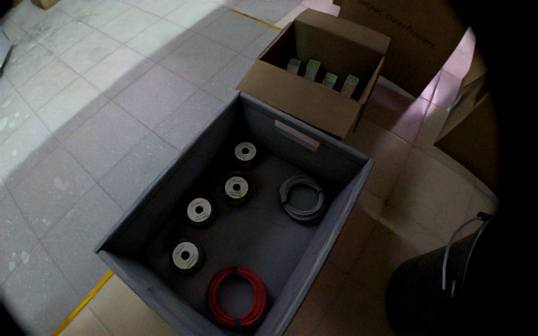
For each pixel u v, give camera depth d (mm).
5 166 630
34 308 453
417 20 532
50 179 603
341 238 505
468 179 546
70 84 769
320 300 451
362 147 605
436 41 527
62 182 597
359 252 488
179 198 506
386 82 707
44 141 663
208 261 482
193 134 647
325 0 935
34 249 517
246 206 532
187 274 472
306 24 607
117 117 688
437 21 493
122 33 886
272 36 827
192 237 506
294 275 425
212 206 489
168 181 427
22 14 1086
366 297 447
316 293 457
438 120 635
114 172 604
